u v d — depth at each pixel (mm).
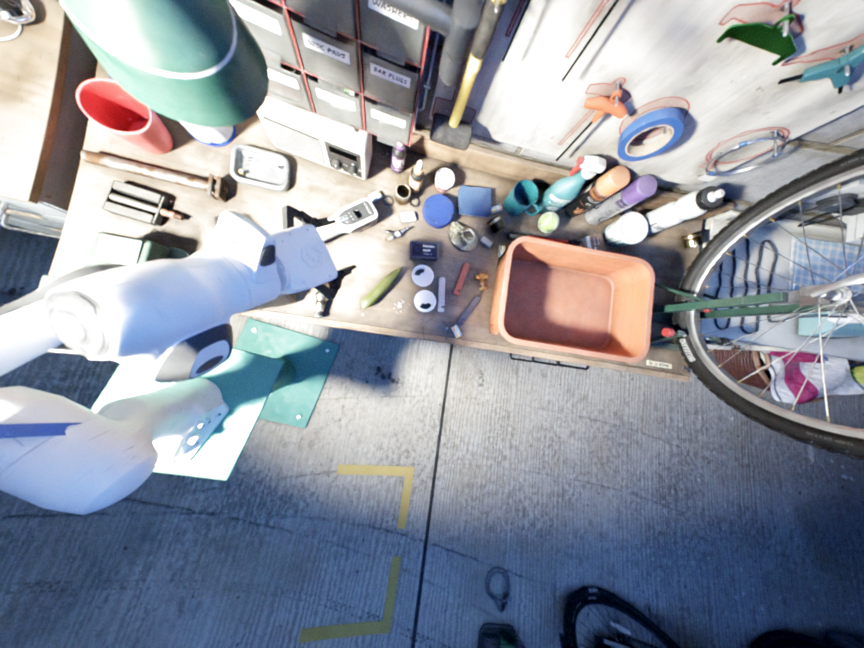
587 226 1120
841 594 2295
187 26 341
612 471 2063
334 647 1658
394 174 981
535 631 1873
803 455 2354
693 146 849
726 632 2114
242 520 1607
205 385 903
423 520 1784
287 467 1659
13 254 1529
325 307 901
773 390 1934
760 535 2229
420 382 1840
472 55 615
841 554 2327
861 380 1932
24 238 1540
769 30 578
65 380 1522
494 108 778
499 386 1948
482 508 1862
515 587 1868
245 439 934
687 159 894
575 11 584
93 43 350
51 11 815
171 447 831
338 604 1671
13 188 770
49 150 799
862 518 2385
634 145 854
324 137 802
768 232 1268
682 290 1055
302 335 1708
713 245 1002
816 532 2310
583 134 828
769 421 825
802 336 1256
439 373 1870
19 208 891
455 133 779
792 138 821
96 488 557
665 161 905
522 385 1983
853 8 583
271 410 1650
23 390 586
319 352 1719
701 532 2149
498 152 971
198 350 406
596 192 963
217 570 1579
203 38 350
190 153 867
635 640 1849
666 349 1122
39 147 785
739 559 2182
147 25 332
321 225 569
